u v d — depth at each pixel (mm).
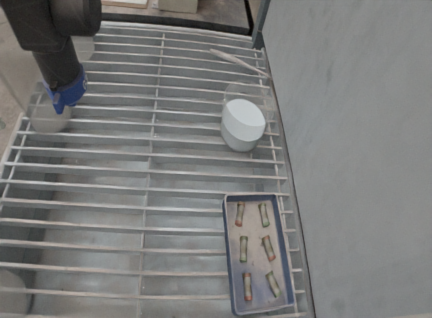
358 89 256
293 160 419
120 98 491
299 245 411
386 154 216
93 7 149
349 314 254
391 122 210
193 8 711
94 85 497
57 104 183
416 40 182
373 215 230
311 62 360
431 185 169
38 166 396
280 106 480
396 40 203
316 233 336
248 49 623
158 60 567
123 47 565
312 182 353
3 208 385
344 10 278
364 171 245
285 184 478
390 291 202
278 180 465
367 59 241
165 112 488
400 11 197
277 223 405
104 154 431
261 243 397
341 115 287
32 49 155
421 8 176
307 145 371
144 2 715
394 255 201
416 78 183
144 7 704
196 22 722
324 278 308
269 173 567
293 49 422
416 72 183
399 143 201
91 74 511
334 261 290
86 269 339
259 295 359
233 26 736
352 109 267
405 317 182
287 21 447
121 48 567
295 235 426
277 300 360
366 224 239
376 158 229
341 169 286
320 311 311
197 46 610
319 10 334
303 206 377
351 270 257
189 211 406
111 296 329
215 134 500
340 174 287
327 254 306
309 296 372
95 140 447
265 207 412
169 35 614
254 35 625
